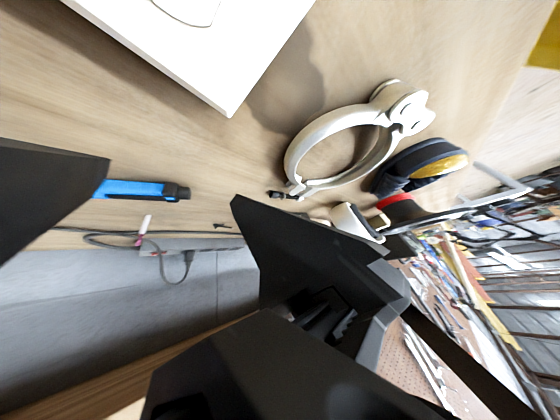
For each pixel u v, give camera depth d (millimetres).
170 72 54
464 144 183
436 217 230
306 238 52
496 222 4969
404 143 160
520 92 984
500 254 6699
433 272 2447
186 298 321
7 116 78
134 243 295
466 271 3387
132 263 304
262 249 64
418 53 85
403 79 97
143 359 230
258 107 96
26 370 183
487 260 6732
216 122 101
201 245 333
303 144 110
